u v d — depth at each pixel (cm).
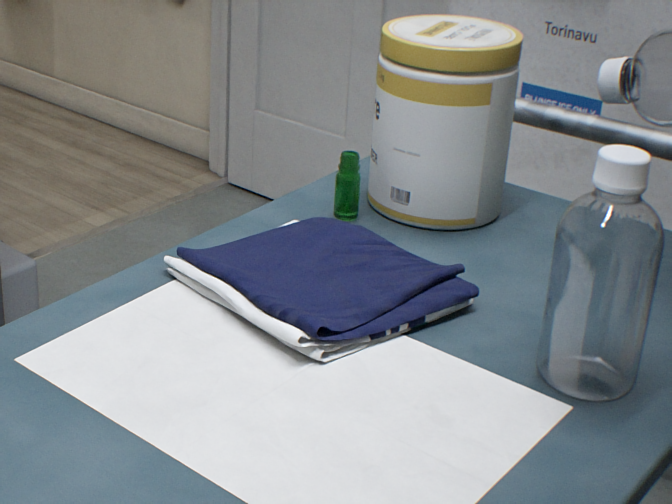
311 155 300.8
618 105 179.3
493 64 80.2
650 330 70.9
